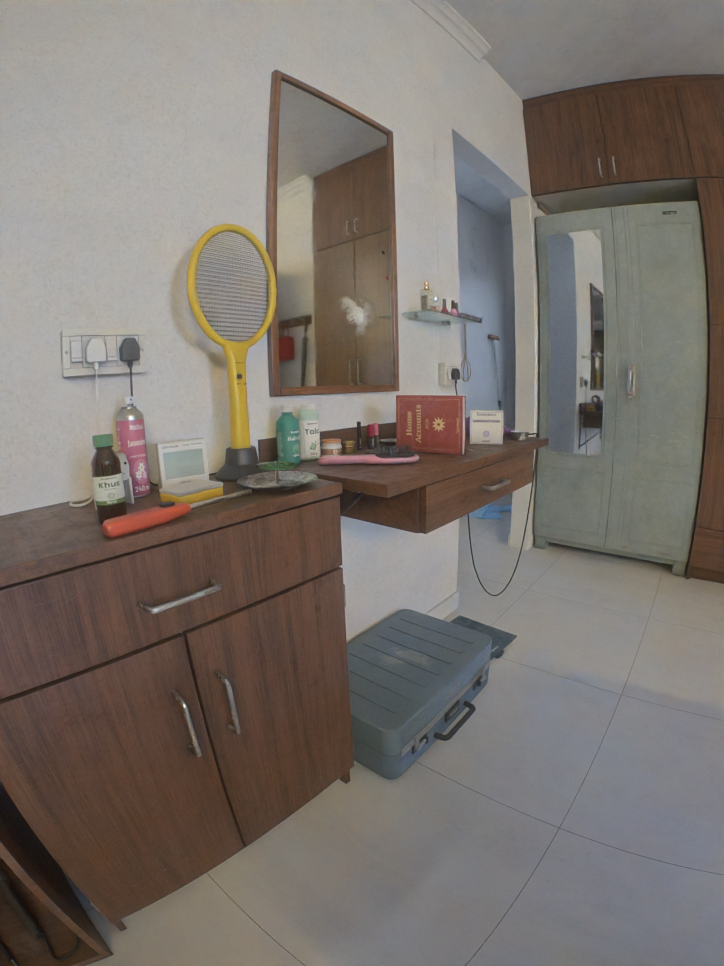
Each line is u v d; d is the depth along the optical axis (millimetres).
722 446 1808
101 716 506
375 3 1077
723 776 819
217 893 651
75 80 533
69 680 472
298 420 1033
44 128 529
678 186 1734
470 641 1337
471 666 1242
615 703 1218
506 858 746
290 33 874
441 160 1488
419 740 1044
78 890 560
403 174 1329
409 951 540
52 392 672
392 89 1224
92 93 573
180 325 852
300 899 661
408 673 1191
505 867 723
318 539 806
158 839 569
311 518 787
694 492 1950
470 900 650
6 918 354
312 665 829
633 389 2076
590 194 2055
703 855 608
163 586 578
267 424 1063
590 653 1511
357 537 1372
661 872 608
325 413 1208
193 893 640
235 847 702
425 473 901
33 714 429
